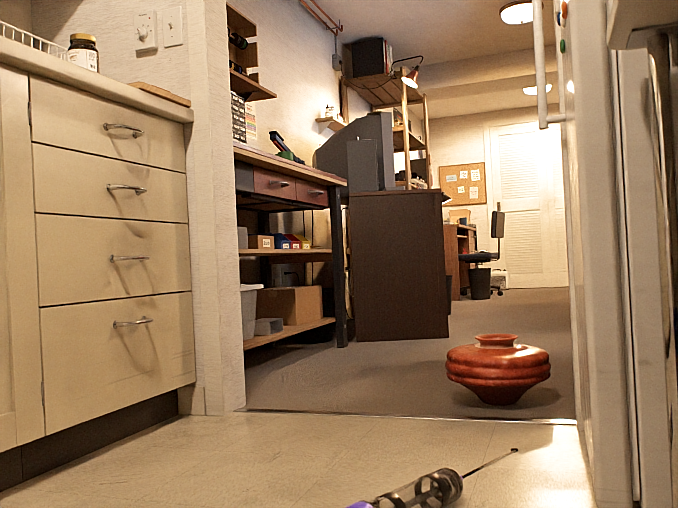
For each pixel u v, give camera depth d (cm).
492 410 170.1
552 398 180.4
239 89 291.4
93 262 143.7
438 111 721.6
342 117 471.9
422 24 449.4
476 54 523.0
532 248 723.7
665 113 79.7
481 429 152.2
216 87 184.5
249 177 229.1
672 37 80.0
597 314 91.4
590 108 91.5
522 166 728.1
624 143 90.1
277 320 264.7
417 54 515.2
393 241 325.4
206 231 180.3
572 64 93.1
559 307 466.2
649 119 88.8
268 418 173.9
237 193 233.7
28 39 201.0
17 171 124.6
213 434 160.1
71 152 138.9
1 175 121.8
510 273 733.5
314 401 192.3
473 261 632.6
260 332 250.9
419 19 439.7
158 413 174.7
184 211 180.3
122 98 152.6
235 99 275.3
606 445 91.2
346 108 469.6
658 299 88.7
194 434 161.1
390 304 325.1
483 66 527.5
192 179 182.7
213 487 121.5
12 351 121.3
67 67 134.2
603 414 91.3
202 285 180.9
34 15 202.2
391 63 481.3
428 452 136.4
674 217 79.5
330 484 119.9
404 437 148.8
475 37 481.9
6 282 121.6
